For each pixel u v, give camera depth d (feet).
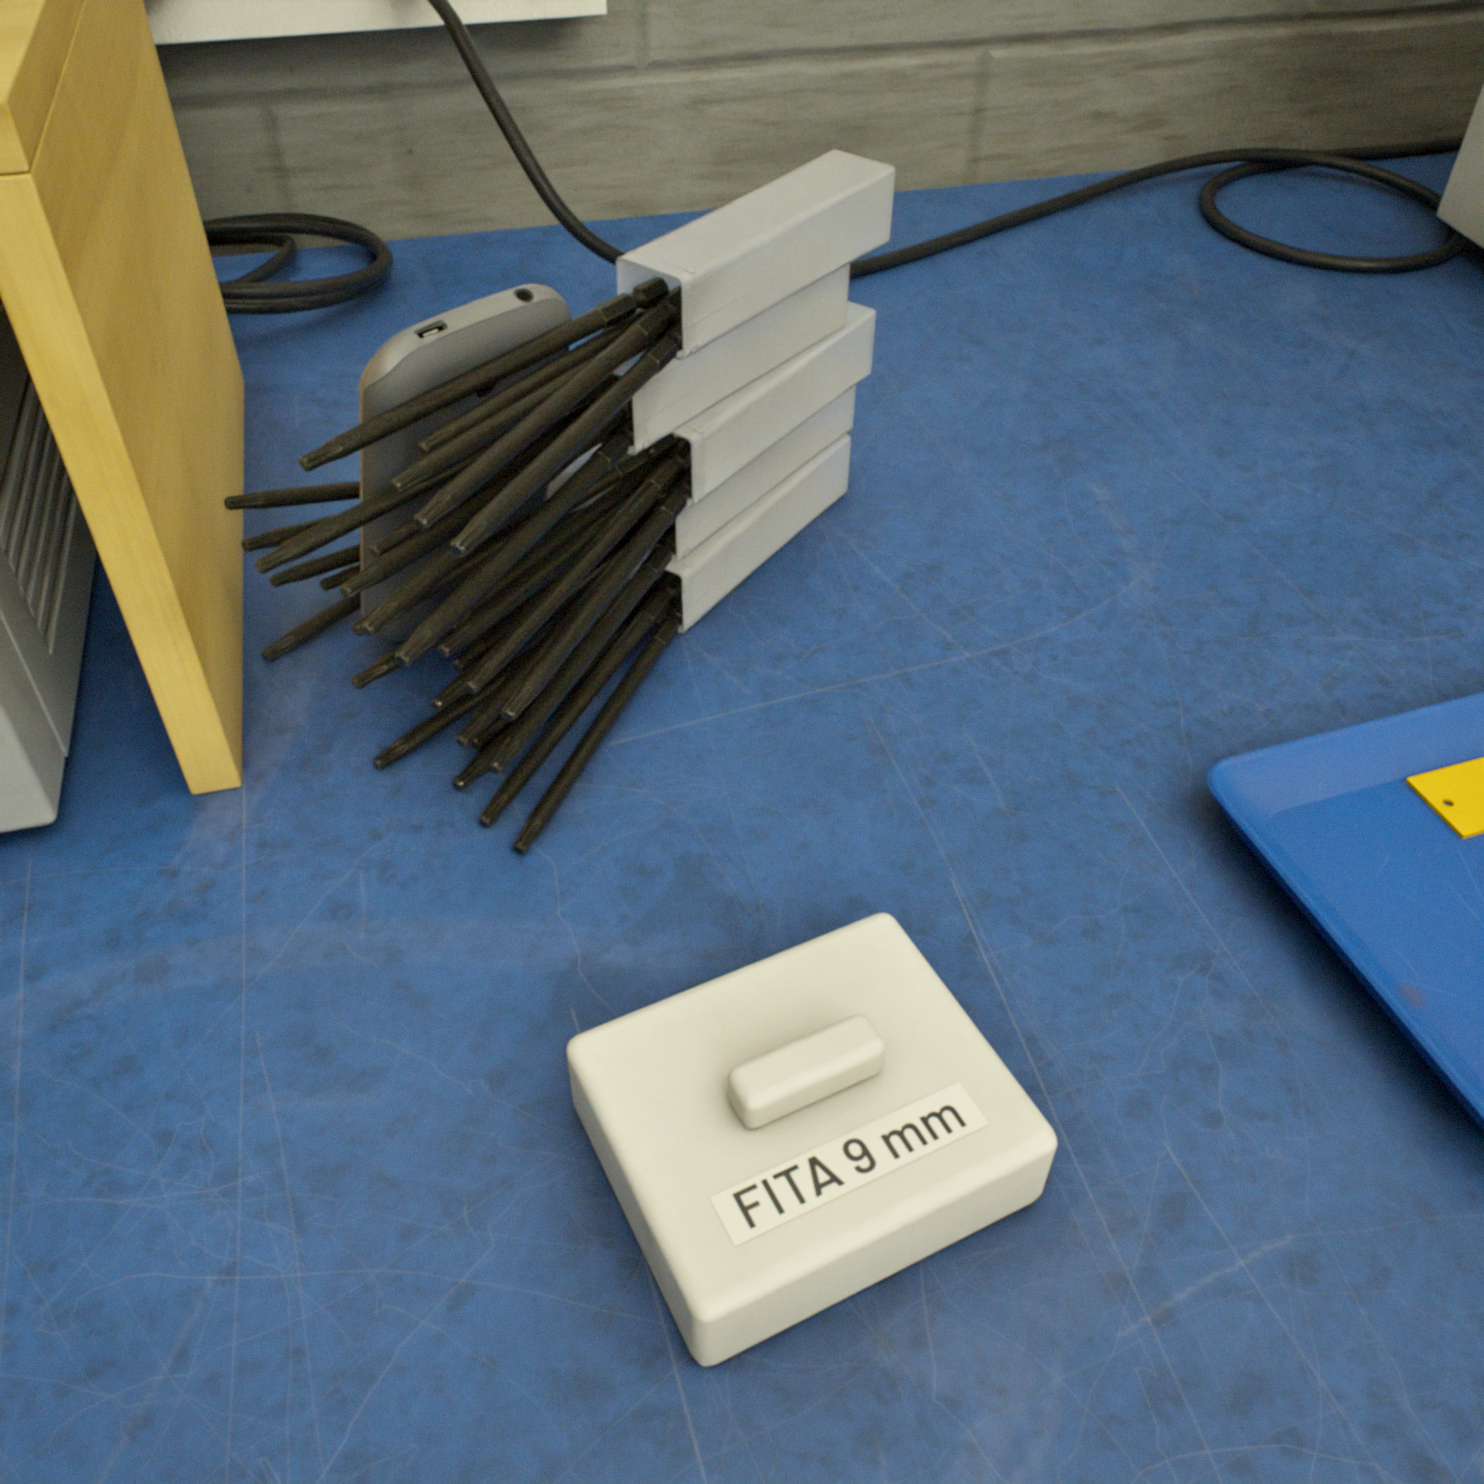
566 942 1.214
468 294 2.171
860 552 1.660
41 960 1.194
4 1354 0.945
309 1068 1.116
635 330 1.265
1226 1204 1.035
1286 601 1.595
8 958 1.196
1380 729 1.363
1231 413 1.916
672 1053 1.022
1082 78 2.626
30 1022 1.147
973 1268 0.996
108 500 1.114
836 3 2.416
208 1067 1.116
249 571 1.619
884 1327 0.964
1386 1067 1.126
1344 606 1.589
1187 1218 1.027
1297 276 2.249
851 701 1.457
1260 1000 1.175
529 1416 0.918
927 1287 0.986
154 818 1.321
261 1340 0.953
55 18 1.107
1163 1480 0.892
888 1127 0.977
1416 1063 1.129
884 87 2.538
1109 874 1.280
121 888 1.256
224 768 1.331
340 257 2.269
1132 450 1.840
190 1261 0.995
